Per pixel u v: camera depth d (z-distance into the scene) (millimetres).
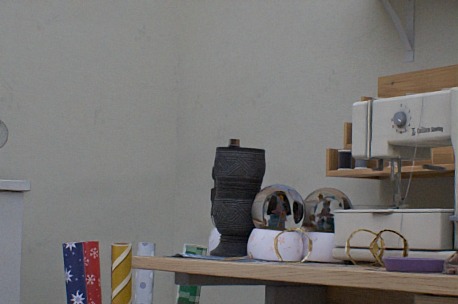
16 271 2257
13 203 2261
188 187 3102
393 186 2370
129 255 2208
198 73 3096
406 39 2337
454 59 2236
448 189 2227
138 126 3105
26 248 2887
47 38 2953
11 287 2249
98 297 2414
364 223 1761
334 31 2580
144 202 3104
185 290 2283
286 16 2750
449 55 2249
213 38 3040
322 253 1878
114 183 3051
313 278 1604
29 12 2925
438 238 1617
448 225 1627
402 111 1753
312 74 2643
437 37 2283
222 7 3010
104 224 3026
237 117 2910
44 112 2937
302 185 2648
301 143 2662
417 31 2336
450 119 1660
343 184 2516
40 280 2906
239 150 1921
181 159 3145
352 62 2516
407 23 2360
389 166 2162
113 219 3043
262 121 2810
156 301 3110
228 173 1923
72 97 2988
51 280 2924
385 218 1718
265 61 2816
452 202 2215
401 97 1759
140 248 2492
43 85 2939
